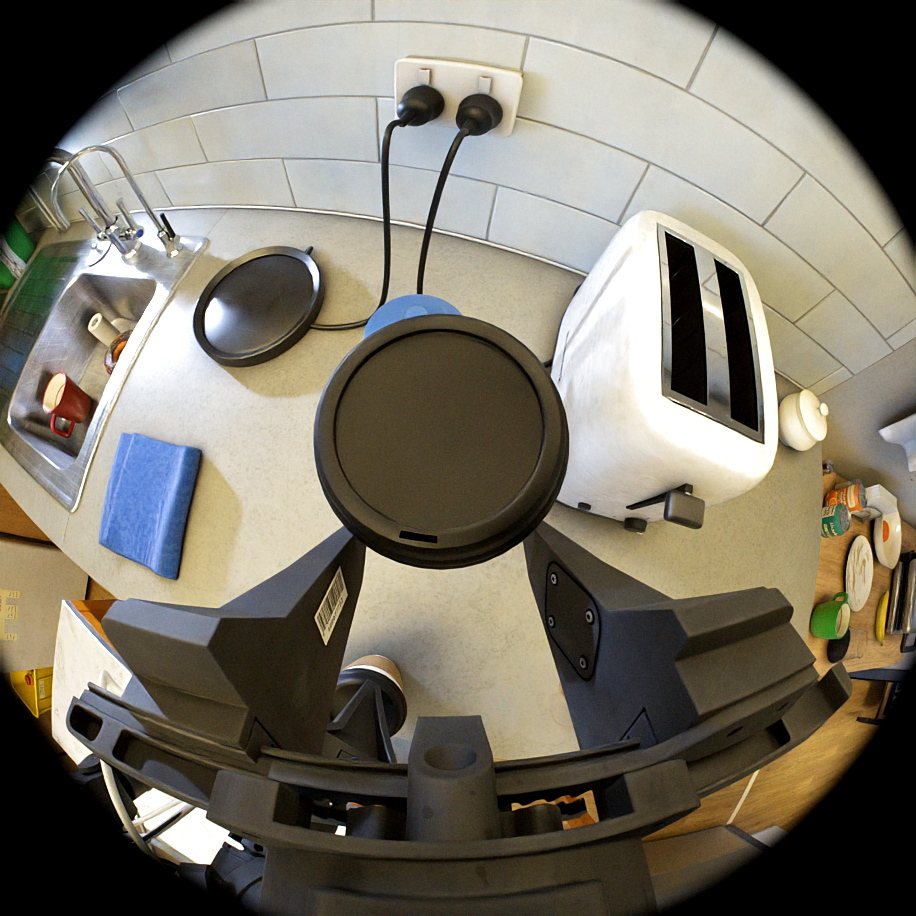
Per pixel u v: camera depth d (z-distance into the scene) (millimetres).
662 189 311
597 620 74
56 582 836
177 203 479
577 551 95
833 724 1062
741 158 224
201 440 385
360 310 441
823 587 552
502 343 91
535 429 88
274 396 405
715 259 271
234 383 406
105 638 315
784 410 418
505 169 361
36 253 465
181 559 348
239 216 481
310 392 410
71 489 346
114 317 584
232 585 348
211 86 249
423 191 423
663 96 205
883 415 400
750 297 265
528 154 332
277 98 287
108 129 265
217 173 413
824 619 482
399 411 89
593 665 74
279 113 311
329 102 297
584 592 80
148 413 387
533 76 234
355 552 109
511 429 88
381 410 89
